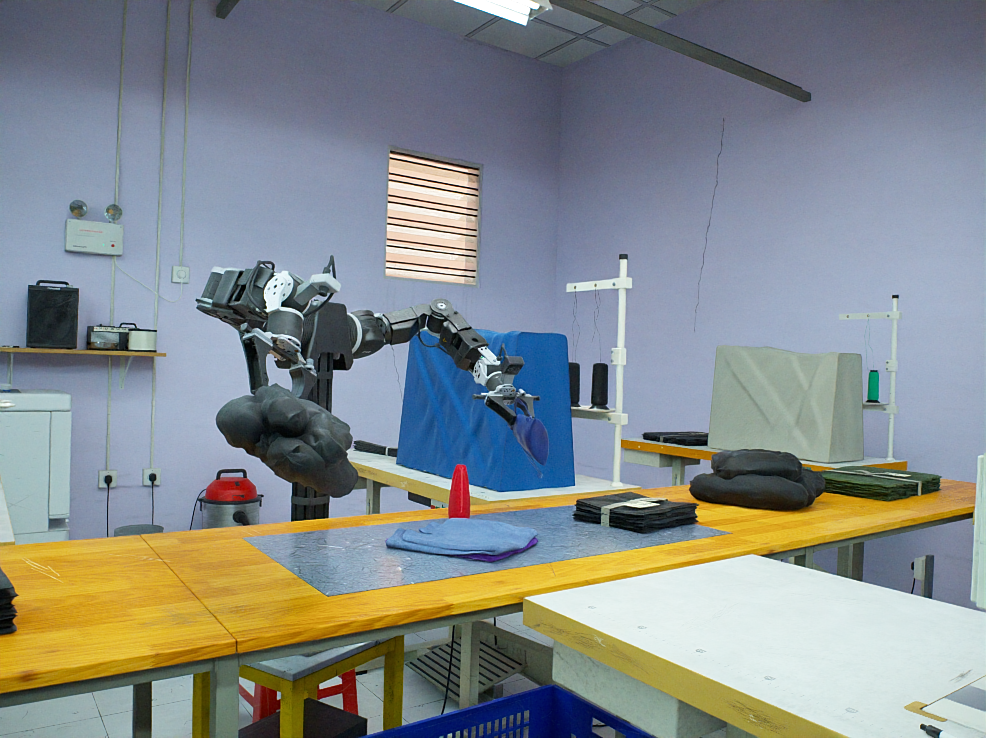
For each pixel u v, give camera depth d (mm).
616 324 5144
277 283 1244
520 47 5334
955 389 3354
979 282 3280
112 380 3979
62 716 2260
